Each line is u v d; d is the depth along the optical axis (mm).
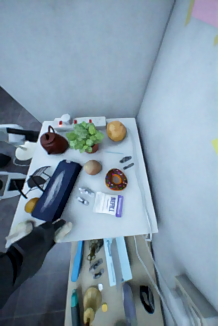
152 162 391
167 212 302
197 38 172
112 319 348
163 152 305
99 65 322
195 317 170
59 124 429
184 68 205
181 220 241
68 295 369
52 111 490
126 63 322
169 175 280
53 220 279
